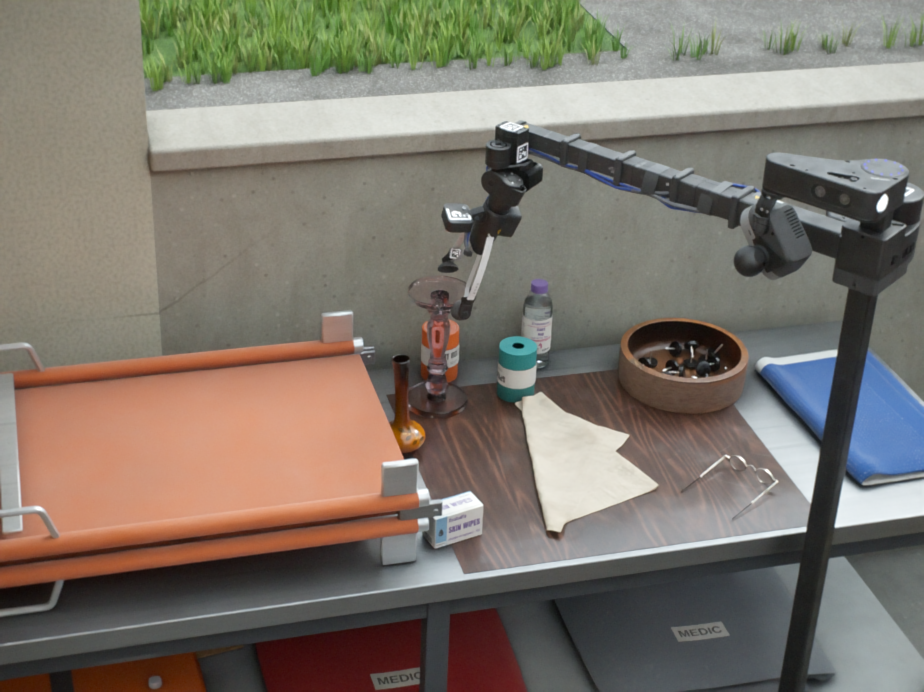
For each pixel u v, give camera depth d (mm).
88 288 3005
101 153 2883
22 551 2449
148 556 2521
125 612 2534
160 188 2946
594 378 3214
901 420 3082
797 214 2557
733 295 3410
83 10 2749
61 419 2802
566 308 3313
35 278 2967
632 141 3162
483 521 2779
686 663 3143
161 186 2944
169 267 3028
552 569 2679
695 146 3205
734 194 2600
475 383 3181
